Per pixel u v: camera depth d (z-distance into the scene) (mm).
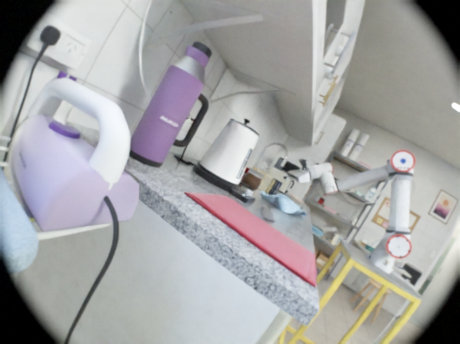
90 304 388
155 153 481
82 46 386
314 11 363
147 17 494
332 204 3571
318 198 3577
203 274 317
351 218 3363
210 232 321
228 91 985
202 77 485
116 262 373
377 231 3302
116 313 365
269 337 331
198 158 1065
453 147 2564
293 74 639
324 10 428
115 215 217
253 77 836
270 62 643
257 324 284
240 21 464
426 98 2103
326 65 656
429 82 1859
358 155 3308
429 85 1896
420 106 2298
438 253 2937
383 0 1366
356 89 2812
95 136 474
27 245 148
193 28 502
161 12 517
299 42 471
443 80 1698
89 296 224
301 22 403
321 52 572
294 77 654
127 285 361
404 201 987
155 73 608
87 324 388
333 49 676
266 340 332
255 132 702
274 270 311
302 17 388
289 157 2502
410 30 1465
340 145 3618
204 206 410
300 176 1180
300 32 435
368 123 3500
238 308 295
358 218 3414
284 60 587
